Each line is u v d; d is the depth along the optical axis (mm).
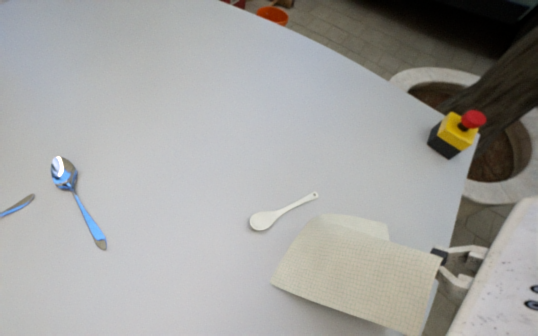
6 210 380
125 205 398
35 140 433
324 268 323
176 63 507
